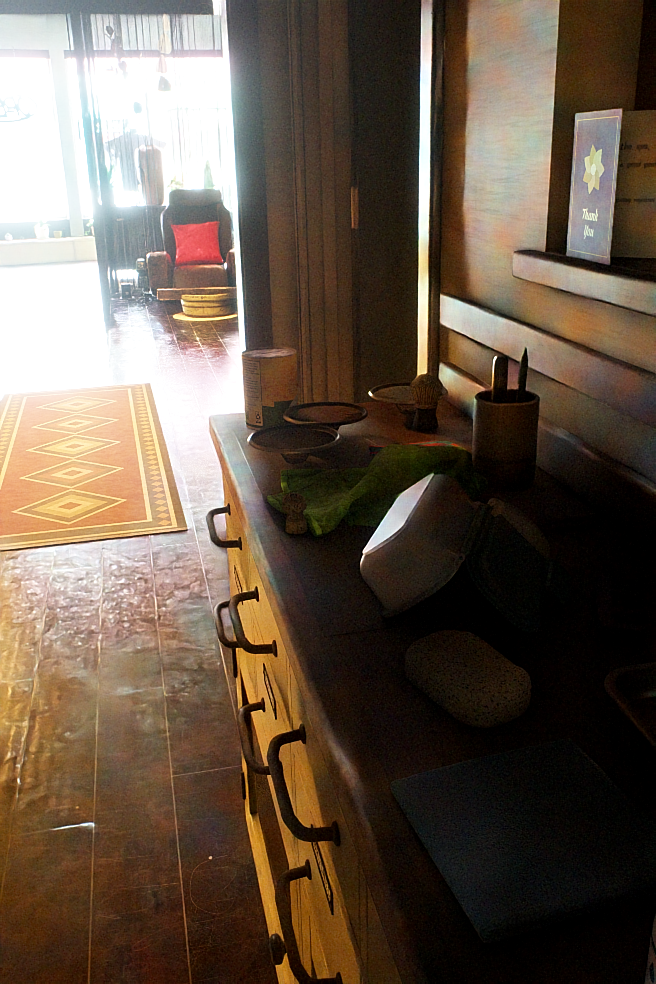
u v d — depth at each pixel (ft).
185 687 7.162
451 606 2.467
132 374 17.813
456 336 4.602
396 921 1.469
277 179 8.342
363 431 4.061
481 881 1.499
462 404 4.292
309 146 7.778
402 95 7.641
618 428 3.127
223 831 5.614
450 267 4.589
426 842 1.599
